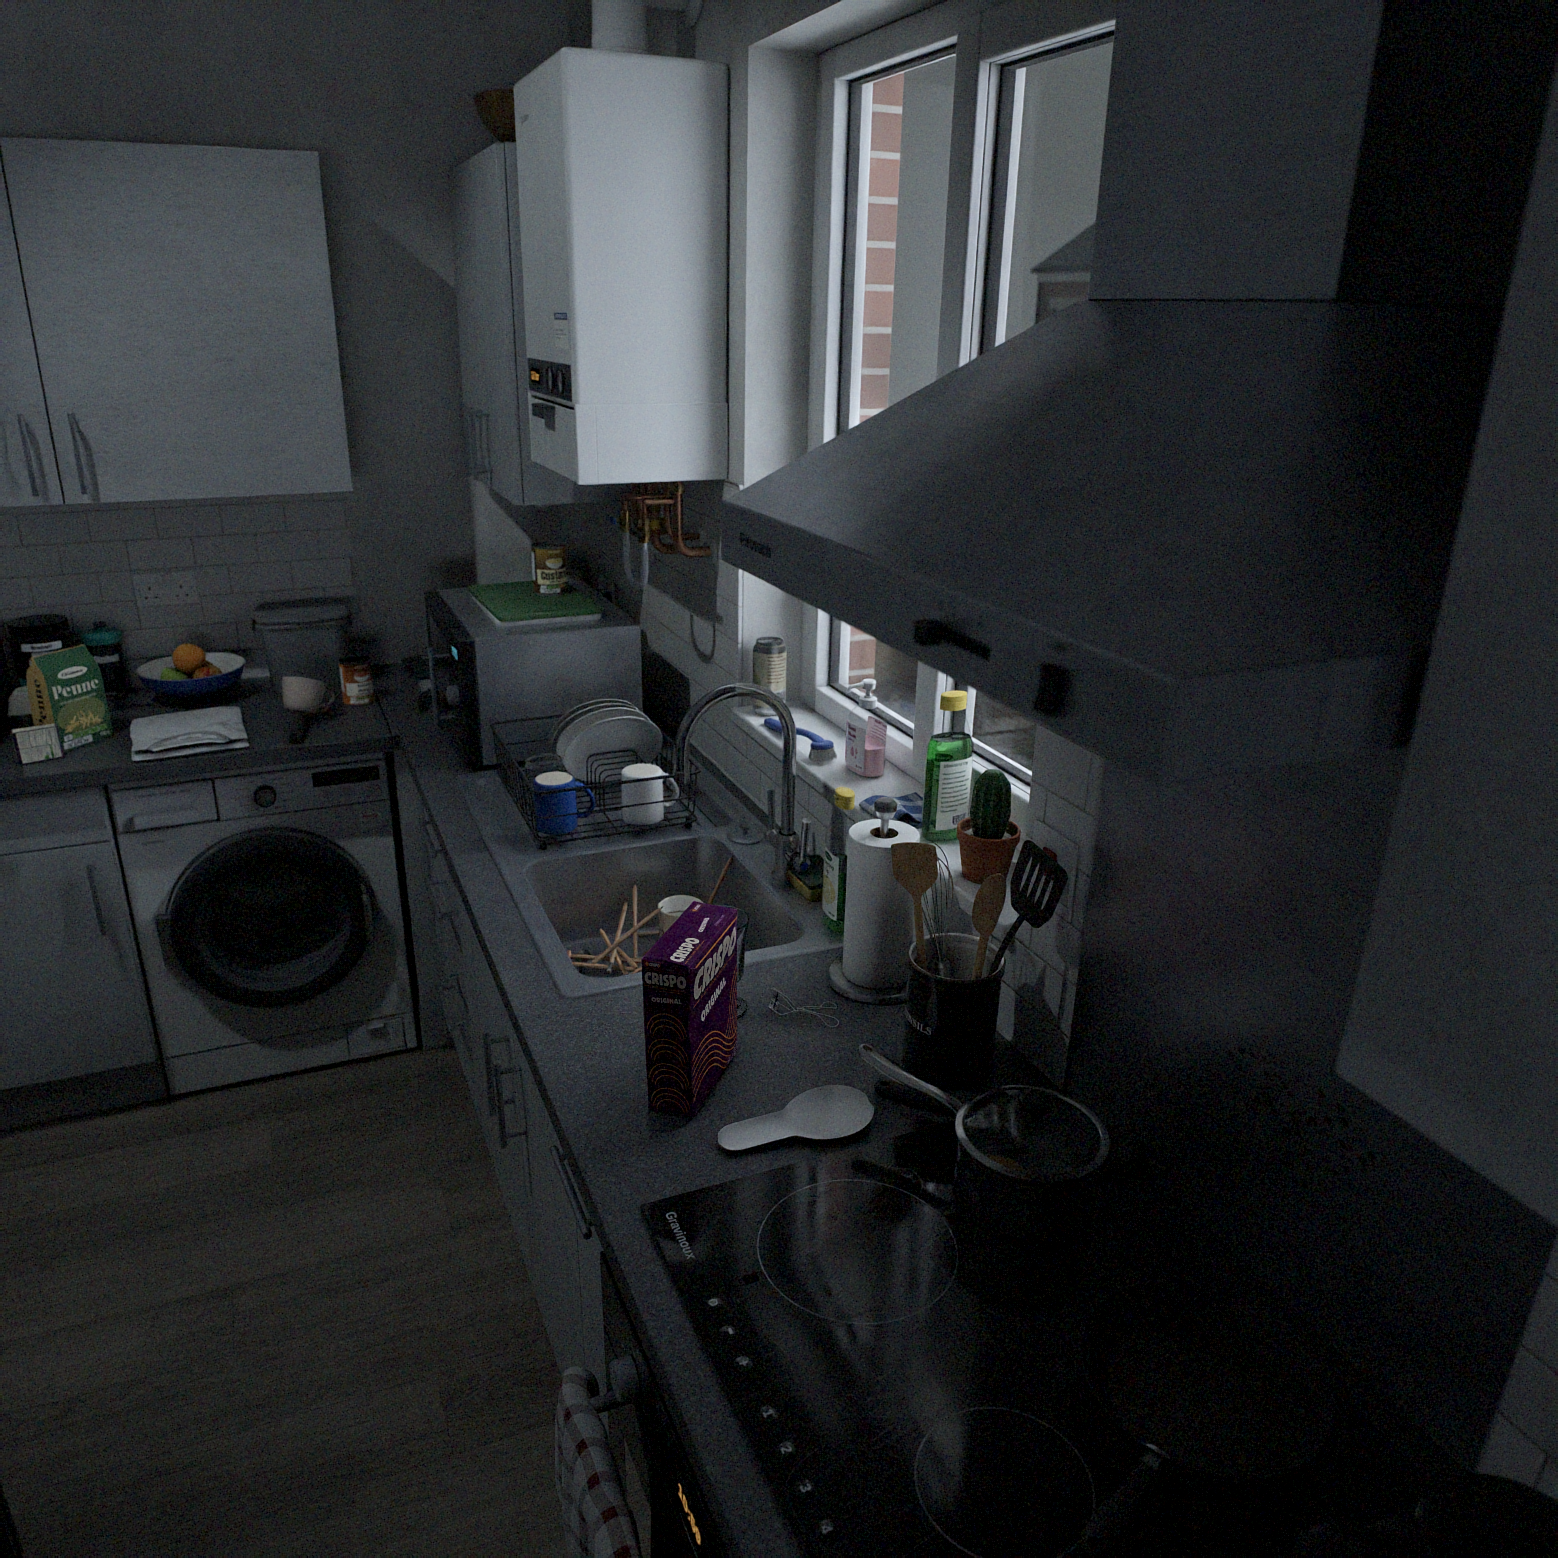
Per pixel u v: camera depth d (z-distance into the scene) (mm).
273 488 2721
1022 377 901
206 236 2499
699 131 2093
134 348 2519
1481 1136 607
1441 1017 621
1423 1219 1030
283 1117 2880
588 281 2109
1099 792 1381
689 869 2257
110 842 2619
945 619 740
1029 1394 1083
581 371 2159
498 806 2371
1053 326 938
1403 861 630
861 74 1950
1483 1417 996
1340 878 1068
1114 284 914
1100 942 1409
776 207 2114
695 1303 1178
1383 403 700
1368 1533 745
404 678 3161
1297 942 1125
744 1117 1463
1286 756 605
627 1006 1692
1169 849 1275
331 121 2792
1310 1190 1149
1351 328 722
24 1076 2714
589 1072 1544
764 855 2165
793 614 2409
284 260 2571
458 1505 1947
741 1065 1565
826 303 2130
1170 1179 1344
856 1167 1372
